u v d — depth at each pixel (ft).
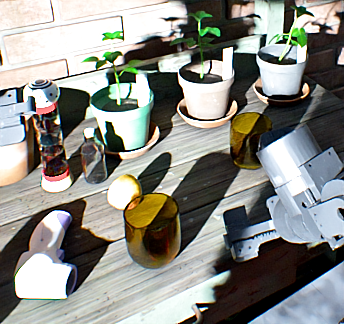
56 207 2.794
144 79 3.060
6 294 2.271
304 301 2.241
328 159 1.696
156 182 2.971
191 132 3.441
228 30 4.226
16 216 2.707
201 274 2.412
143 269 2.406
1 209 2.753
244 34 4.330
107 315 2.192
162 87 3.822
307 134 1.735
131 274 2.379
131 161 3.147
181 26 3.975
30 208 2.763
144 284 2.330
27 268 2.215
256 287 2.808
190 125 3.518
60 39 3.500
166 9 3.855
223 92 3.431
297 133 1.710
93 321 2.163
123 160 3.155
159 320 2.489
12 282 2.351
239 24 4.262
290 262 2.888
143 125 3.155
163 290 2.316
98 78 3.516
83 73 3.692
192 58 3.865
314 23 4.704
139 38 3.843
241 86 4.030
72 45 3.561
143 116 3.116
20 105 1.747
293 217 1.751
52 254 2.335
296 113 3.680
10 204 2.789
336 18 4.830
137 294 2.281
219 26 4.177
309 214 1.678
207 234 2.612
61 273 2.215
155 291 2.298
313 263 4.651
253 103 3.798
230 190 2.918
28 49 3.411
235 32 4.272
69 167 3.085
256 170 3.084
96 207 2.776
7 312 2.190
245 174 3.049
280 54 3.922
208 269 2.425
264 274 2.801
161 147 3.283
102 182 2.965
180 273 2.389
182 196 2.866
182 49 4.072
